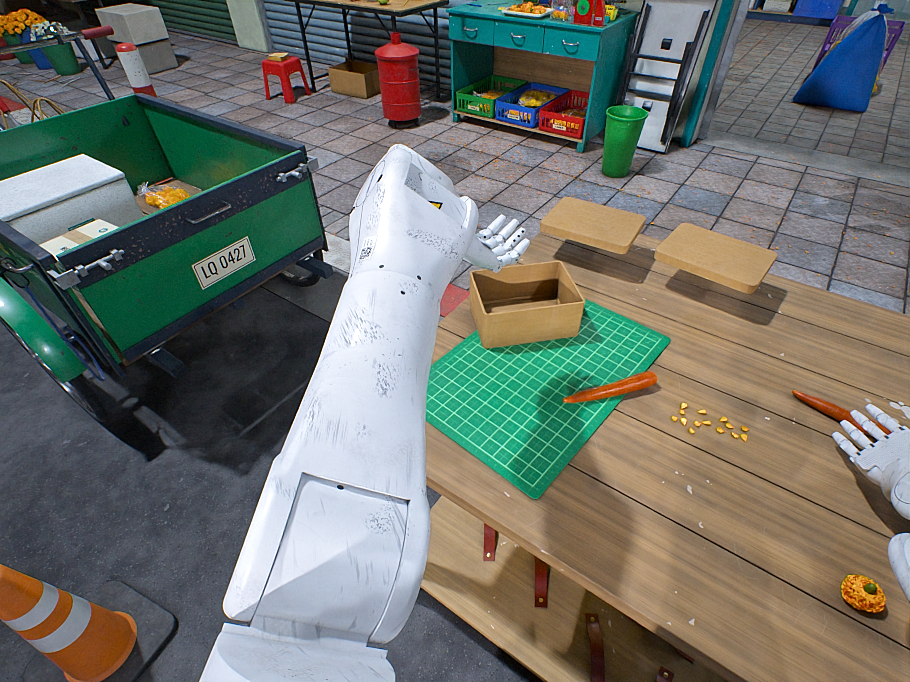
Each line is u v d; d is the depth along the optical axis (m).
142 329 1.415
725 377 0.876
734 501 0.703
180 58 5.491
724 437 0.783
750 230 2.710
